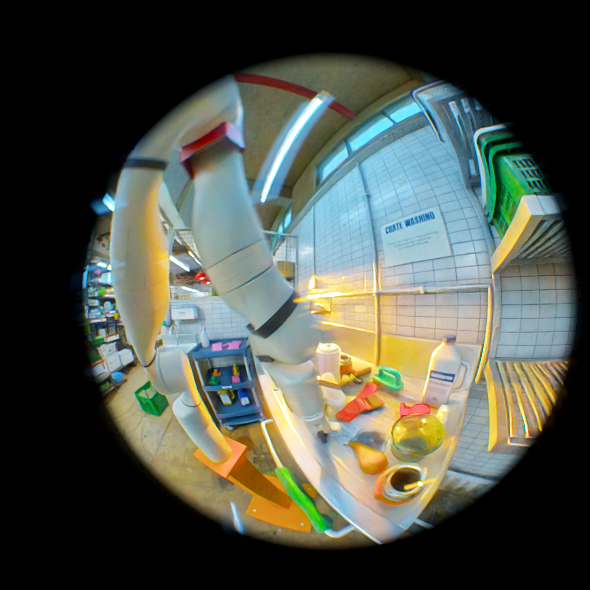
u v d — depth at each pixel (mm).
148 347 61
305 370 185
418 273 520
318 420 196
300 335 139
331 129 778
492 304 238
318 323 1208
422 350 487
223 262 81
